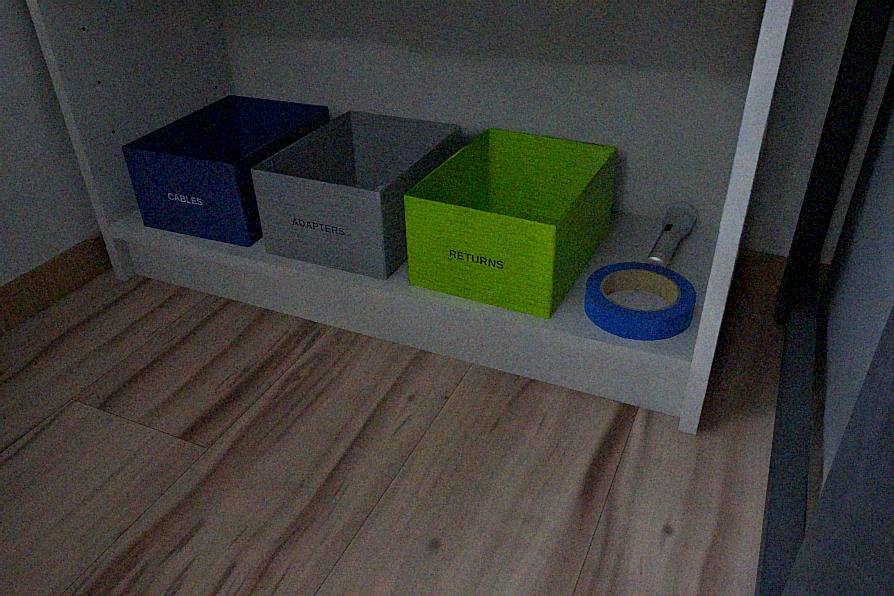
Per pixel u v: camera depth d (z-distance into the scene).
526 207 0.946
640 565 0.599
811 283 0.727
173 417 0.765
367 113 0.973
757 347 0.844
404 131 0.964
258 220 0.898
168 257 0.965
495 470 0.692
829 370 0.623
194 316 0.924
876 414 0.232
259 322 0.910
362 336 0.880
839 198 0.850
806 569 0.289
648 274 0.777
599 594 0.578
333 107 1.058
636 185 0.924
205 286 0.964
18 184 0.885
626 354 0.710
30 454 0.723
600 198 0.825
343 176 1.004
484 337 0.803
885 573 0.258
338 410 0.768
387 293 0.802
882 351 0.244
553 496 0.663
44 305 0.943
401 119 0.956
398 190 0.799
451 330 0.818
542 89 0.911
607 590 0.581
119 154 0.945
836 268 0.729
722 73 0.812
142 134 0.972
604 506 0.652
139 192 0.916
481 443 0.723
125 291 0.979
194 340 0.880
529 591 0.581
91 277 1.003
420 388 0.796
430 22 0.927
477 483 0.679
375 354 0.849
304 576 0.598
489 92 0.943
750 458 0.697
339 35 0.992
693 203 0.905
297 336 0.883
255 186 0.829
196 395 0.794
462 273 0.768
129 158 0.891
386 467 0.698
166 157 0.865
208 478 0.691
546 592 0.580
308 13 0.995
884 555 0.254
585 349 0.728
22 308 0.915
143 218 0.939
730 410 0.755
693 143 0.866
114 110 0.923
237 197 0.855
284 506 0.660
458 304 0.775
